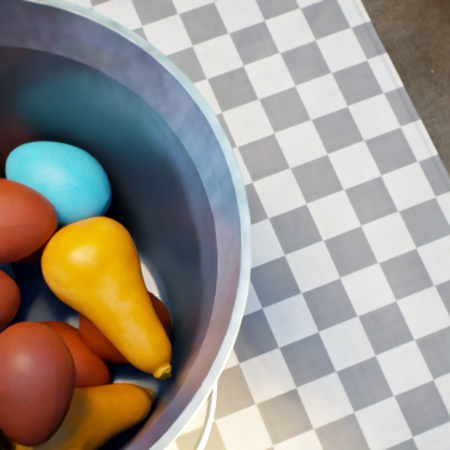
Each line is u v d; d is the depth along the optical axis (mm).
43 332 605
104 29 581
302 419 747
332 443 742
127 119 637
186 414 509
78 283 638
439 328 771
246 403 750
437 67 1707
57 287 647
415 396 754
